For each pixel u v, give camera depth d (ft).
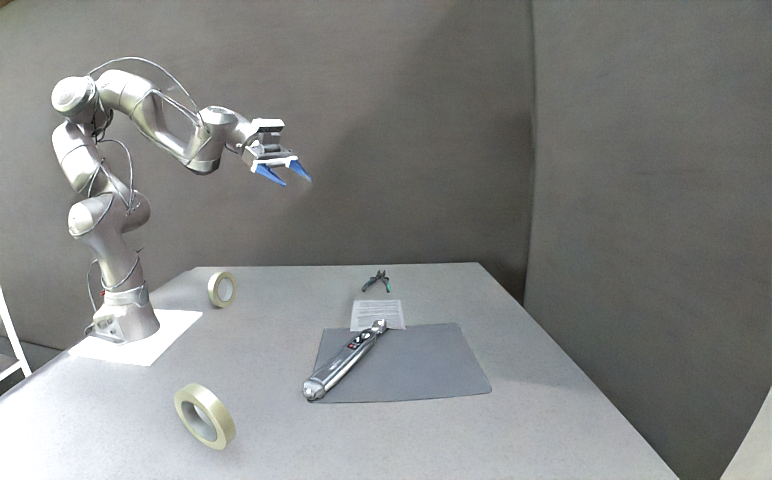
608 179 2.876
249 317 2.992
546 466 1.315
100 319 2.279
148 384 1.868
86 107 1.987
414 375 2.137
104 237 2.035
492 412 1.749
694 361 1.743
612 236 2.853
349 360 2.166
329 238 4.934
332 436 1.601
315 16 4.125
